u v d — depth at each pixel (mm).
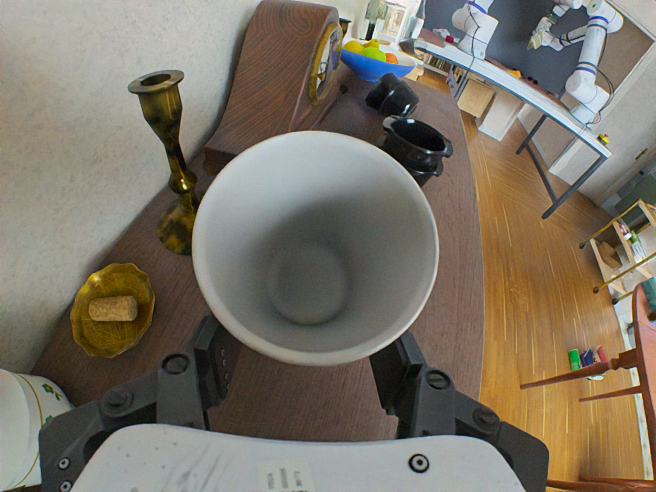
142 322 198
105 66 150
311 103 338
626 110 1639
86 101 150
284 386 204
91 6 107
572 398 1039
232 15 262
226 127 300
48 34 91
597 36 842
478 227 363
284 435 181
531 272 1533
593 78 969
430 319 263
